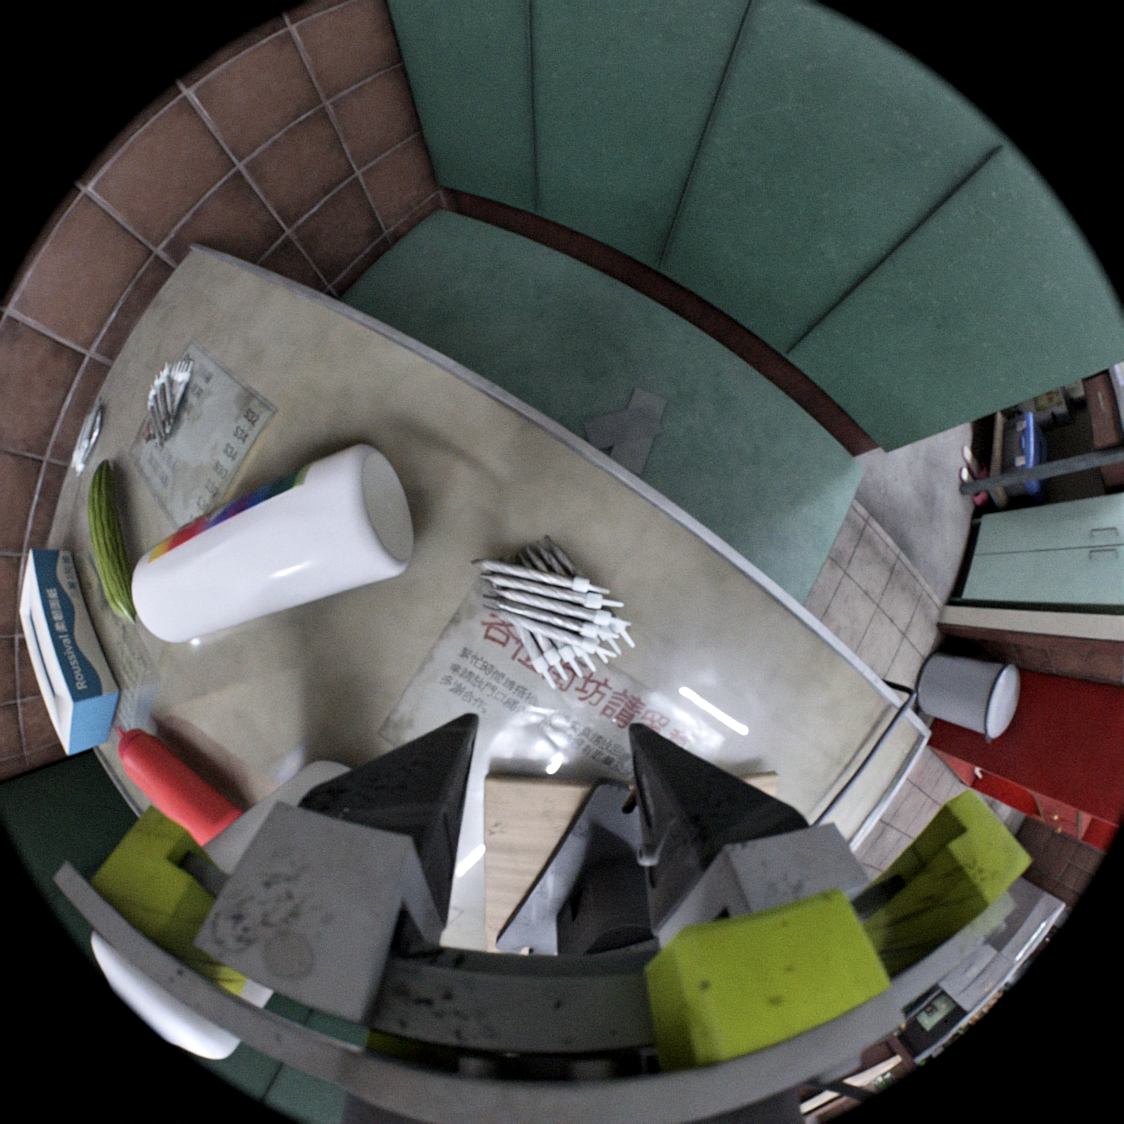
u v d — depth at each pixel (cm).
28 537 16.8
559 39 14.5
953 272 17.3
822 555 52.2
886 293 26.4
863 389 41.5
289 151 22.5
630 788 20.2
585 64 17.7
